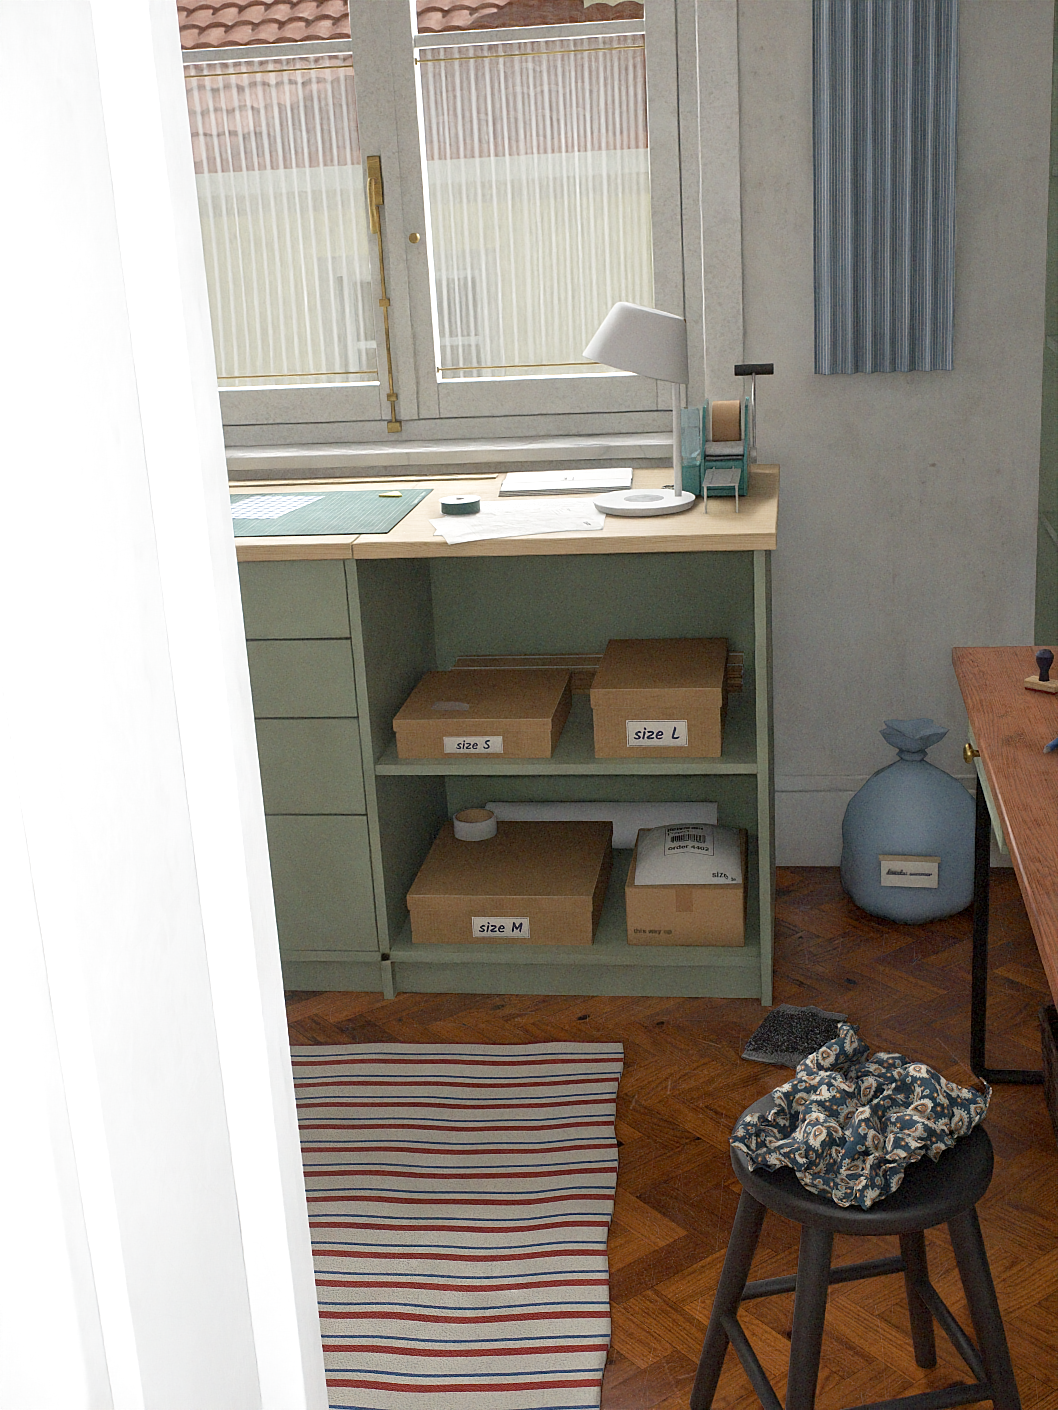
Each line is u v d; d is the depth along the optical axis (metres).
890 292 3.379
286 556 3.069
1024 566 3.586
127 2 0.343
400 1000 3.327
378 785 3.225
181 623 0.381
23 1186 0.333
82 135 0.341
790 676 3.728
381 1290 2.458
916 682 3.693
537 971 3.304
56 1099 0.336
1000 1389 1.931
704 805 3.686
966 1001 3.199
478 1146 2.806
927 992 3.241
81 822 0.337
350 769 3.199
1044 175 3.352
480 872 3.388
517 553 3.007
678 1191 2.666
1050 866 1.913
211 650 0.382
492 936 3.305
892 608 3.652
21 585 0.313
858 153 3.333
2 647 0.317
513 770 3.164
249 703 0.440
